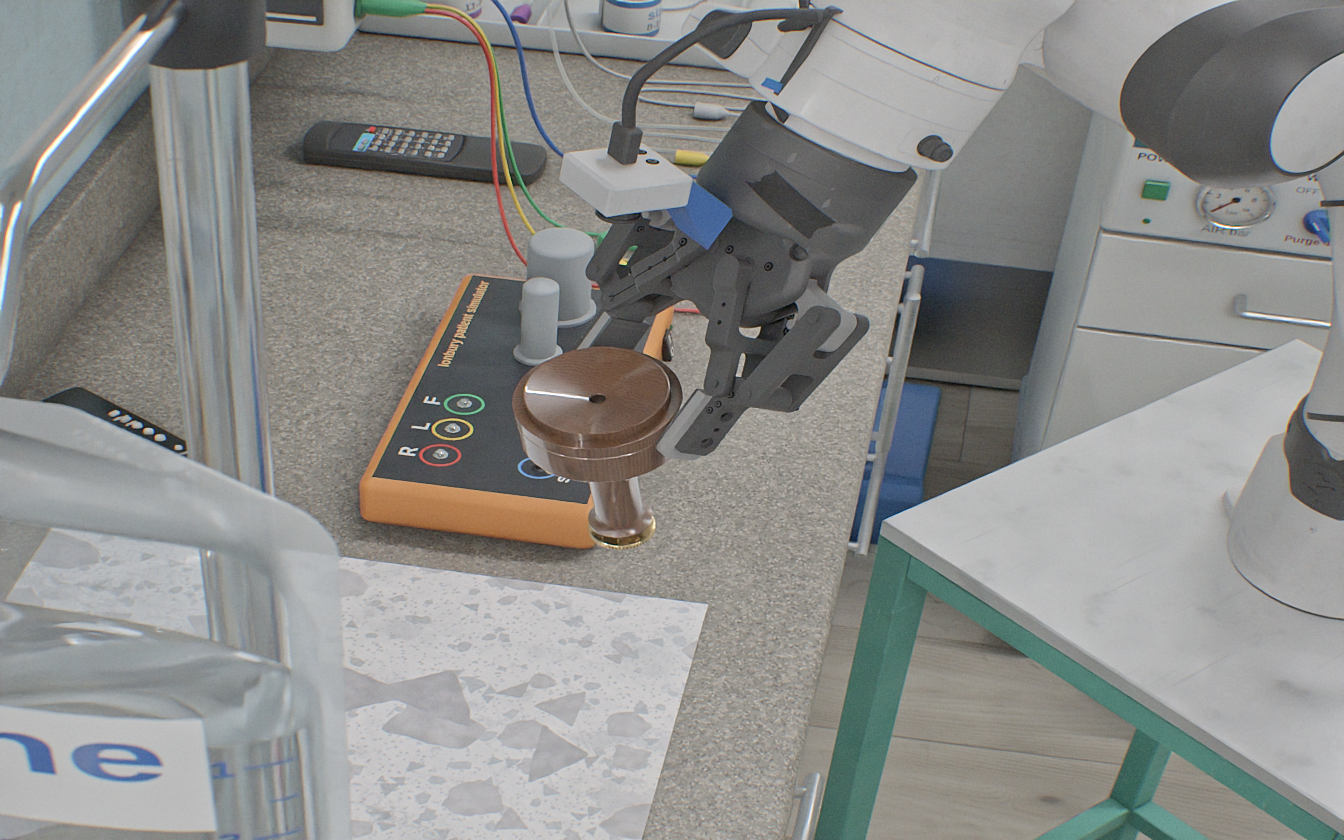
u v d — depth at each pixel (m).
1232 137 0.880
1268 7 0.872
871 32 0.885
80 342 1.577
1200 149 0.891
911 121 0.898
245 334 0.482
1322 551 1.464
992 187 2.791
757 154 0.921
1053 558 1.522
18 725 0.381
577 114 1.878
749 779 1.267
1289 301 2.167
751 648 1.356
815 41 0.896
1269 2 0.874
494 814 1.234
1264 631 1.471
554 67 1.945
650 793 1.254
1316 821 1.356
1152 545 1.538
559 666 1.334
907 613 1.597
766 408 0.945
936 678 2.570
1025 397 2.806
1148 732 1.439
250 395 0.495
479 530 1.413
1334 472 1.421
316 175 1.777
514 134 1.845
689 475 1.490
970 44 0.888
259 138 1.821
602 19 1.995
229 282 0.469
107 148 1.617
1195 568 1.521
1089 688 1.464
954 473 2.883
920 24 0.882
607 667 1.335
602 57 1.965
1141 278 2.175
